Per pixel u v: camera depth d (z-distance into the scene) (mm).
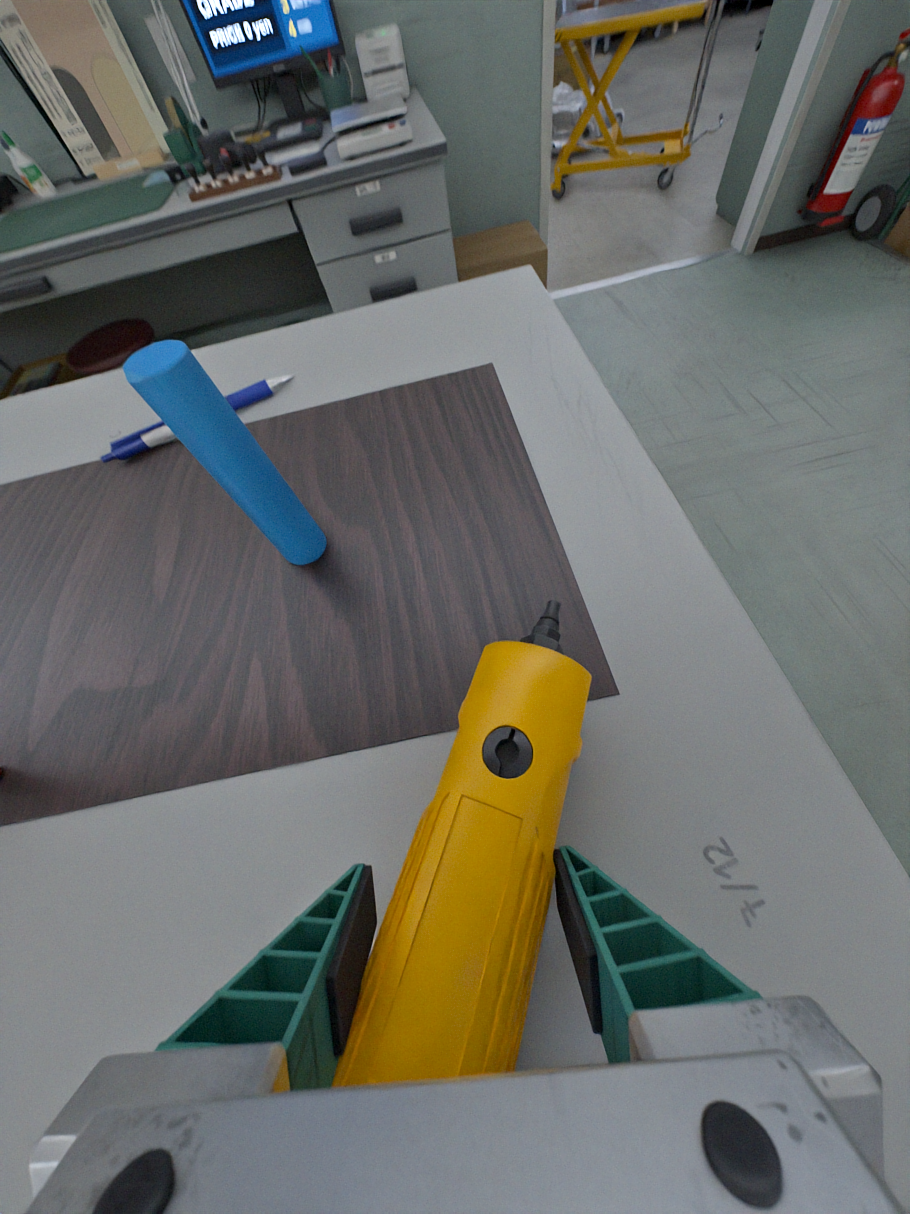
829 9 1330
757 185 1736
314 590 196
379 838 140
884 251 1736
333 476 236
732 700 145
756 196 1753
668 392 1488
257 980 80
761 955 112
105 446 289
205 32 1081
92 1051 122
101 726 176
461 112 1365
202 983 126
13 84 1168
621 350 1655
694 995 73
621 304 1826
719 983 70
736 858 123
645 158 2288
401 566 196
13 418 330
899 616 973
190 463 262
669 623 163
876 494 1149
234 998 73
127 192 1118
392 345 301
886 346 1444
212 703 174
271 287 1636
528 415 239
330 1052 78
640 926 81
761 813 128
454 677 164
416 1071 77
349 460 241
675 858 125
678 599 168
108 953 134
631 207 2315
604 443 219
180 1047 64
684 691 149
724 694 147
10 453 303
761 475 1240
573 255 2124
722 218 2093
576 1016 111
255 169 1052
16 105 1199
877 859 118
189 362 124
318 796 149
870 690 902
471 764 107
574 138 2302
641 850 127
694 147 2631
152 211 983
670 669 154
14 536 251
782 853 122
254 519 174
